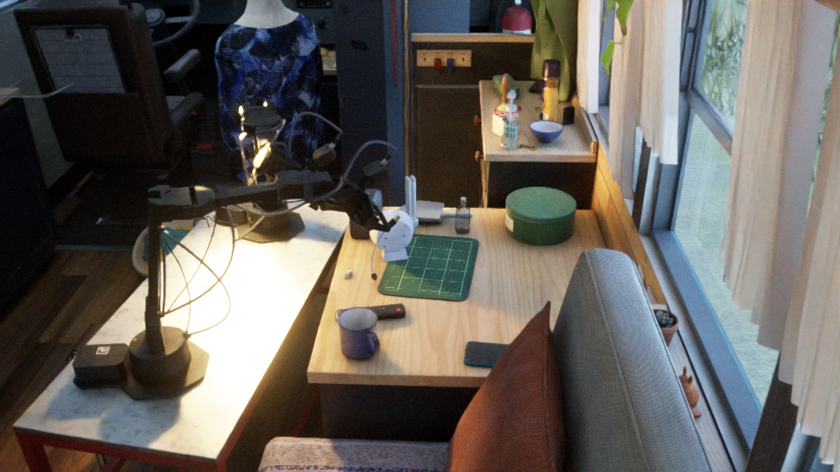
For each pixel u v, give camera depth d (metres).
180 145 3.183
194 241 2.247
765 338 0.870
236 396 1.641
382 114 3.026
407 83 2.794
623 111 1.608
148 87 2.879
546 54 2.471
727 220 0.994
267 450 1.557
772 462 0.907
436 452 1.532
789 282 0.824
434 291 1.785
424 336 1.637
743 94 0.895
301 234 2.278
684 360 1.246
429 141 2.874
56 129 2.950
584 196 2.180
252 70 2.924
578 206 2.197
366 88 3.038
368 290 1.798
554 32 2.419
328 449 1.546
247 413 1.632
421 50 2.725
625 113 1.561
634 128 1.559
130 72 2.816
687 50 1.403
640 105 1.474
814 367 0.717
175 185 3.379
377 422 1.598
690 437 0.912
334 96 3.592
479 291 1.789
